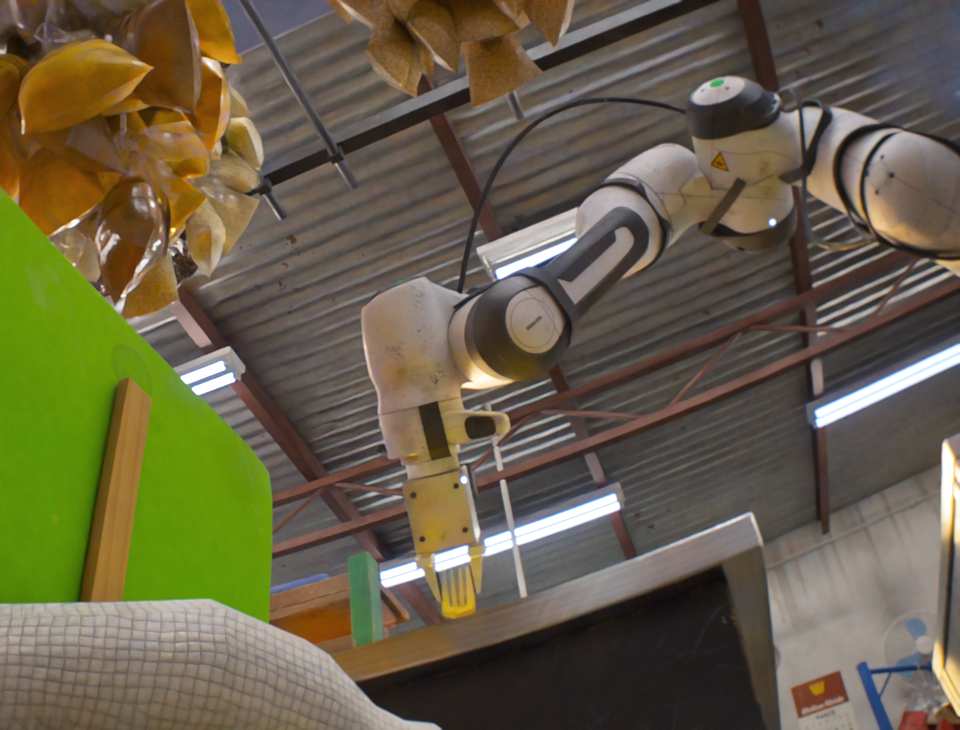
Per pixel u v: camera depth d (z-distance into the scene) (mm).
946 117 3029
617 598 605
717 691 537
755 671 702
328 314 3663
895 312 3151
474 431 985
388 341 1006
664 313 3668
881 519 4434
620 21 2106
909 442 4284
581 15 2856
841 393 3813
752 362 3843
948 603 590
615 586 612
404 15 1343
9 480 294
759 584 604
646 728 546
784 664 4239
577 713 580
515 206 3342
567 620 615
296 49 2953
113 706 200
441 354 1008
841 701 3927
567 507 4229
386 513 3808
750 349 3793
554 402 3769
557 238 3243
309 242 3426
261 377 3867
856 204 881
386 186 3278
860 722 3808
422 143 3180
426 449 984
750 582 601
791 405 4050
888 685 3848
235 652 210
